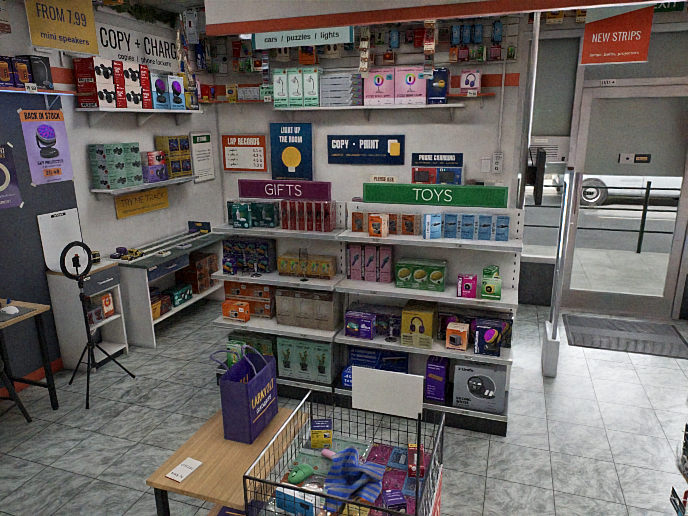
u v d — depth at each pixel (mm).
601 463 2764
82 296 3368
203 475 1799
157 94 4406
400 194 3152
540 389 3533
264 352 3621
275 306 3596
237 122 5612
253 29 1473
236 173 5784
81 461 2833
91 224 4098
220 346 4278
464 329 2985
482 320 2986
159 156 4542
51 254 3747
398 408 1373
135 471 2746
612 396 3432
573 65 4650
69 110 3814
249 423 1942
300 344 3361
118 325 4103
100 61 3783
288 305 3384
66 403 3427
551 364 3668
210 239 4944
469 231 2978
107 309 3969
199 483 1759
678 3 4046
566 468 2728
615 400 3382
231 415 1961
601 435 3009
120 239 4416
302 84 5037
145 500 2533
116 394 3534
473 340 3105
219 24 1503
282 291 3371
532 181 2846
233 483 1757
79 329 3763
